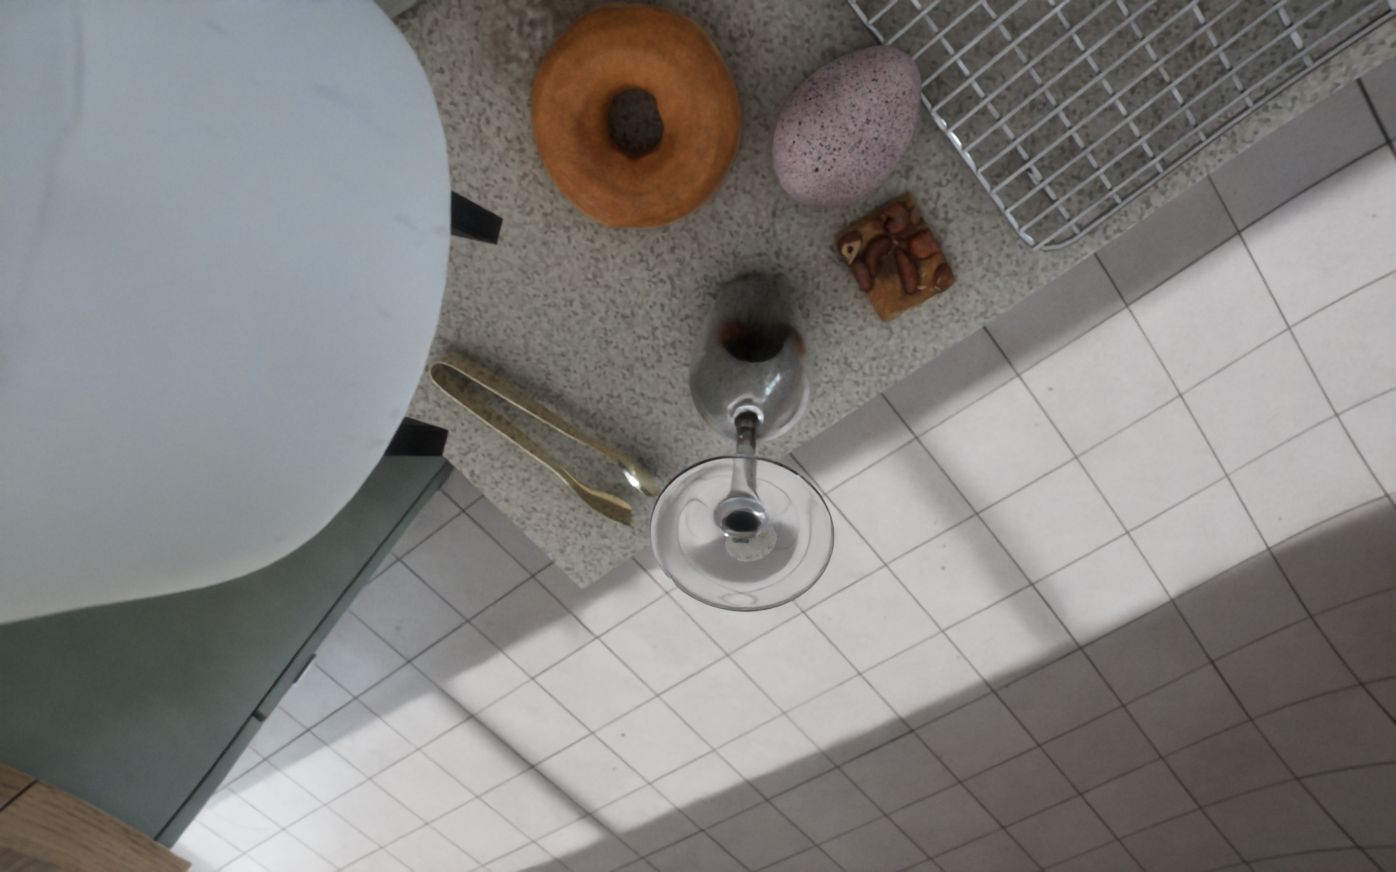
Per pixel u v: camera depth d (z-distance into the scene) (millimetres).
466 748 1863
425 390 473
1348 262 1197
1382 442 1320
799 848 1910
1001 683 1626
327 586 1025
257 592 938
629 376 456
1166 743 1661
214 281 60
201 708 804
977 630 1572
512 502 503
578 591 1626
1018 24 359
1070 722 1656
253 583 940
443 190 88
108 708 736
